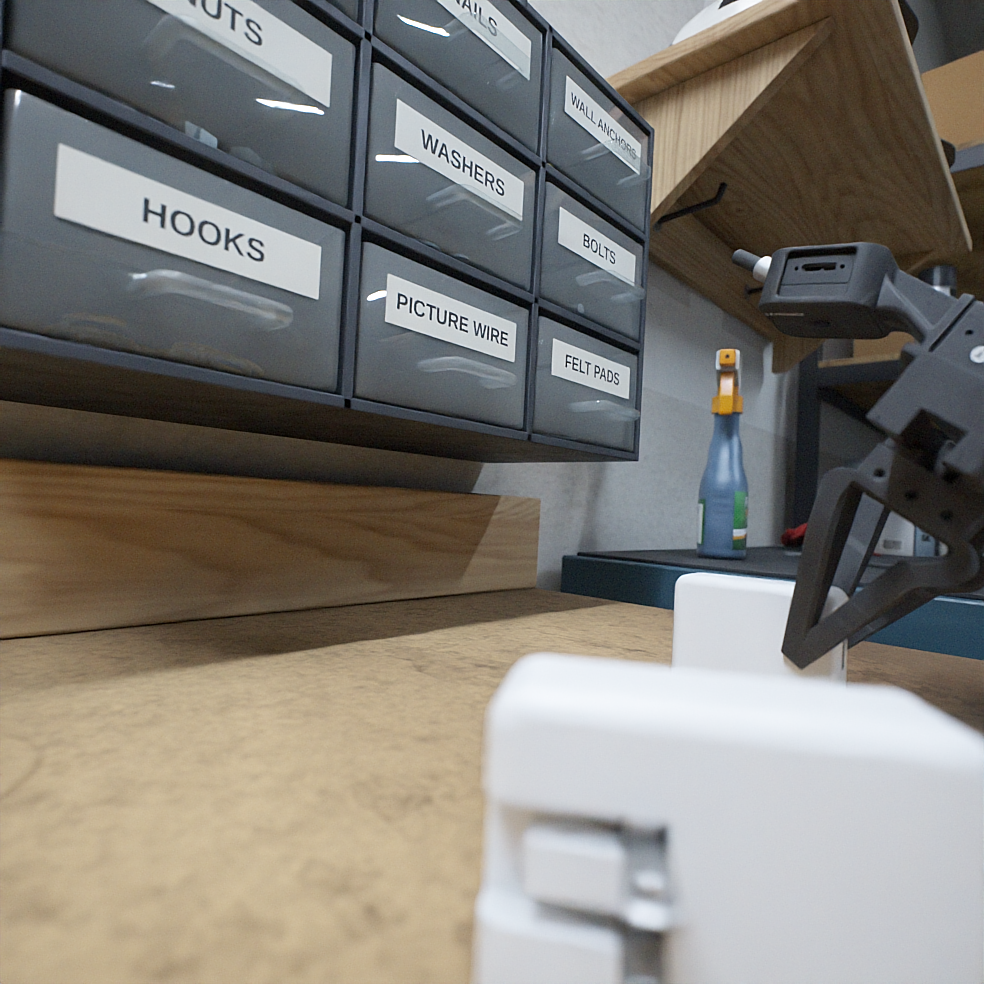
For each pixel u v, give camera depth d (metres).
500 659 0.319
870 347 1.420
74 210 0.214
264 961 0.105
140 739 0.194
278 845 0.139
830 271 0.263
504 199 0.376
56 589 0.321
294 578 0.419
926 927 0.080
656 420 0.872
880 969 0.081
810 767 0.083
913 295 0.257
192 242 0.243
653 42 0.840
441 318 0.340
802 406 1.258
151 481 0.352
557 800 0.090
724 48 0.593
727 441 0.691
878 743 0.083
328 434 0.418
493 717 0.094
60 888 0.121
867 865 0.082
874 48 0.585
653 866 0.080
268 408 0.308
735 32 0.574
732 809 0.085
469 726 0.220
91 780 0.166
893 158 0.756
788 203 0.873
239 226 0.256
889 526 1.205
